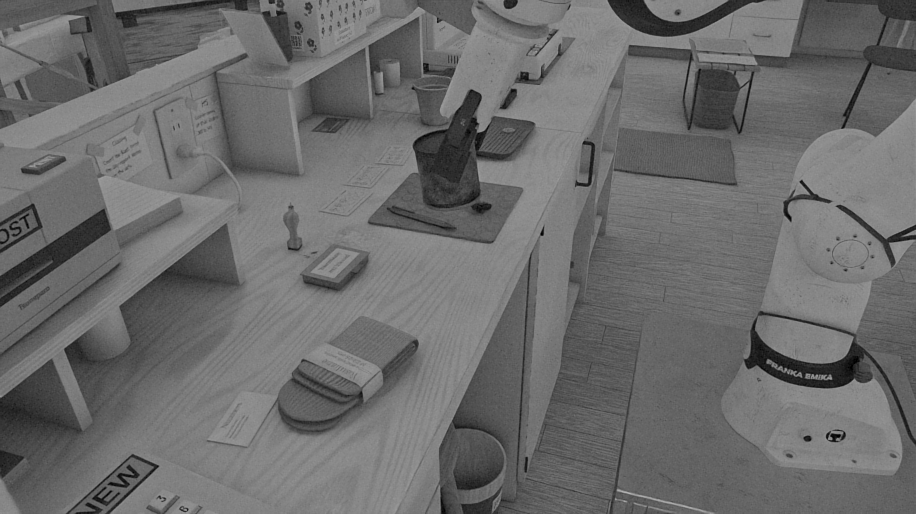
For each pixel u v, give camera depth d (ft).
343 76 4.765
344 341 2.554
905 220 2.115
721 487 2.712
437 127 4.724
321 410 2.309
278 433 2.291
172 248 2.542
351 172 4.094
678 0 1.533
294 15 4.033
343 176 4.046
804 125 13.047
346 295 2.986
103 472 2.151
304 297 2.975
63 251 2.168
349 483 2.110
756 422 2.871
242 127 4.016
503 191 3.822
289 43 4.000
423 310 2.886
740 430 2.946
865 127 12.945
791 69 16.239
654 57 17.180
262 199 3.794
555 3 1.877
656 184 10.848
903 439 2.916
